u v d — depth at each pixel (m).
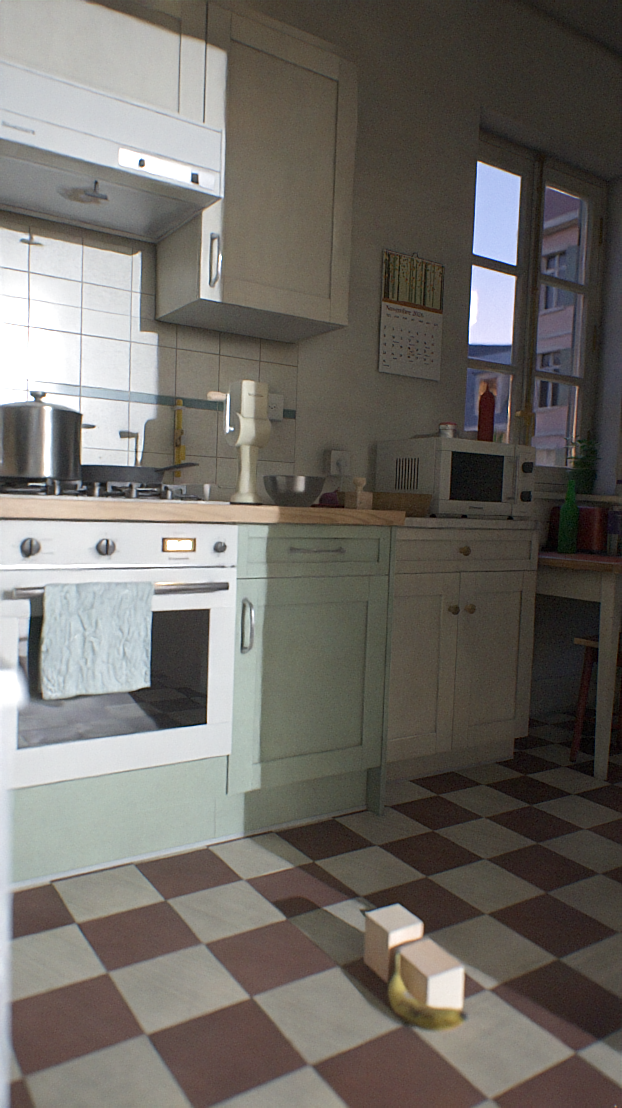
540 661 3.513
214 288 2.165
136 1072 1.242
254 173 2.213
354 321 2.827
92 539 1.758
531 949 1.632
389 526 2.244
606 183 3.720
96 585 1.710
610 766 2.843
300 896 1.818
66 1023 1.351
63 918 1.687
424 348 2.999
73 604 1.681
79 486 1.943
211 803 2.073
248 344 2.596
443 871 1.973
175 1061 1.270
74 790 1.802
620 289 3.681
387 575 2.259
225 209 2.165
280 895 1.820
